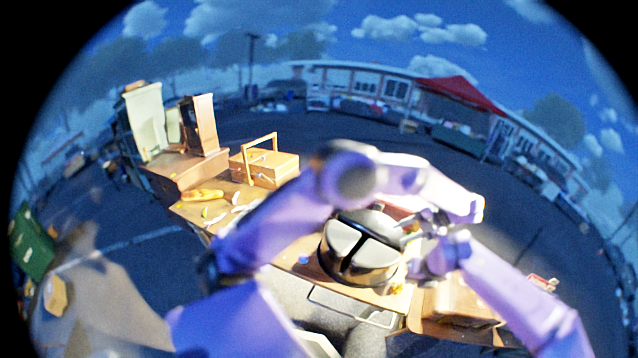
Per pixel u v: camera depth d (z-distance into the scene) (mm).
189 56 10126
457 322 726
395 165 238
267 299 218
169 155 981
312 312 1185
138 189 1884
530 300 143
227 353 158
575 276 1701
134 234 1322
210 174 1024
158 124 917
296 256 629
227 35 11709
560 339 77
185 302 1036
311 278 578
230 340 170
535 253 1961
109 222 1329
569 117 6606
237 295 214
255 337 180
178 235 1443
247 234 239
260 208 254
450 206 326
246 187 879
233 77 47039
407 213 670
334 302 1258
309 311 1187
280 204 227
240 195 828
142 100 611
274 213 233
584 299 1286
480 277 212
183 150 989
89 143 5845
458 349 1030
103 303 702
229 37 11853
